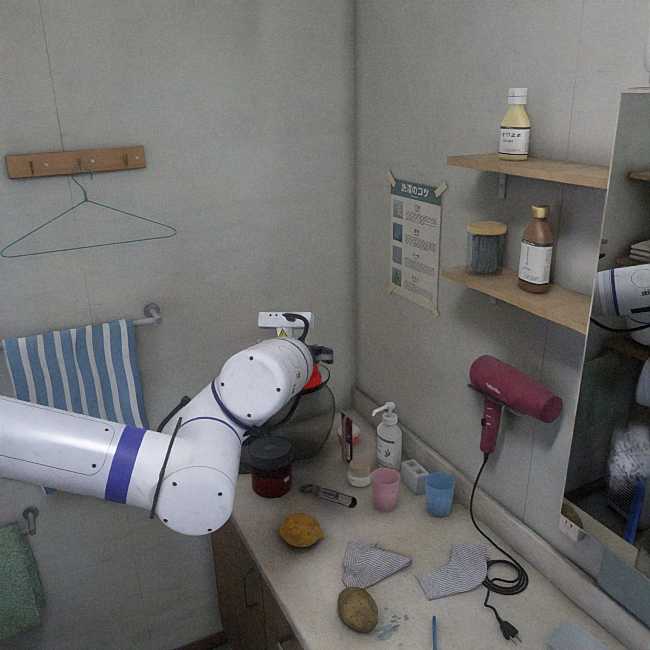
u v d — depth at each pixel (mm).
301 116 1590
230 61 1465
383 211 1614
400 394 1713
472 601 1222
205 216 1561
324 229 1727
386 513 1484
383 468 1515
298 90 1563
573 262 1078
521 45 1089
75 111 1351
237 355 841
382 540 1395
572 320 951
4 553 1502
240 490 1583
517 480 1326
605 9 926
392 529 1429
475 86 1215
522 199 1159
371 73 1542
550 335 1160
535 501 1285
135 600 1845
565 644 1114
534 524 1301
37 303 1445
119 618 1840
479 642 1130
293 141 1602
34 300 1440
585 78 983
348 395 1958
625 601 1094
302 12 1504
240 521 1468
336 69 1591
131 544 1775
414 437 1662
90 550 1721
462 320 1397
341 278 1805
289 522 1363
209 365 1703
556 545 1251
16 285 1412
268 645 1466
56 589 1712
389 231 1606
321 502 1529
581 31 972
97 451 747
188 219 1544
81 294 1485
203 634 2010
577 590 1193
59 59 1304
